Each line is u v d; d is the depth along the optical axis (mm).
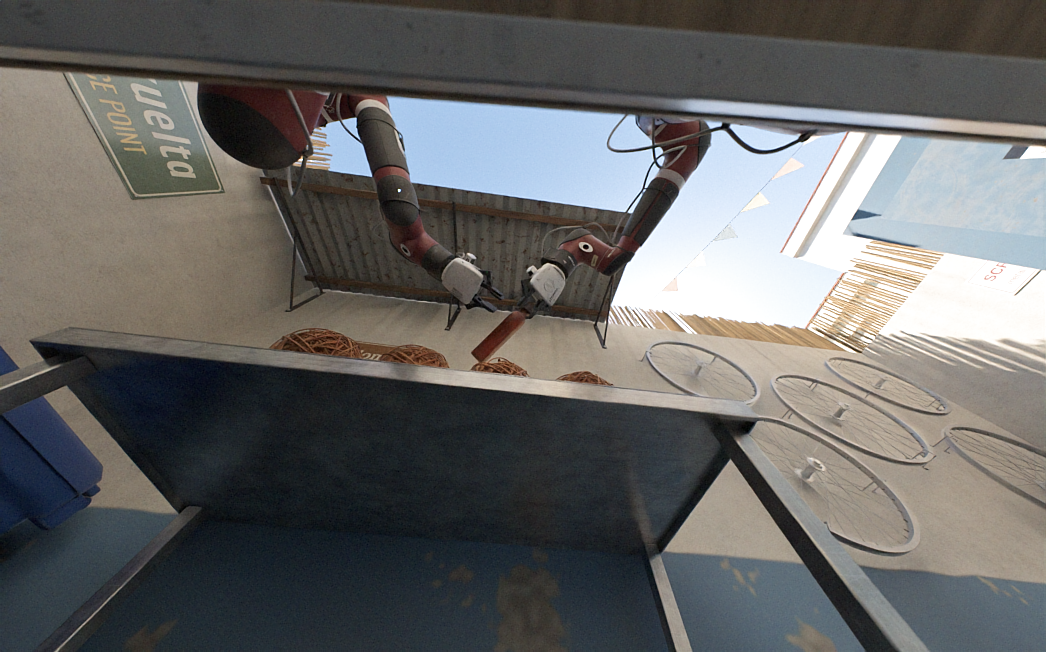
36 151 809
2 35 147
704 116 183
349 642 560
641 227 812
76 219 895
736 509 911
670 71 150
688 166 777
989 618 733
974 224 1062
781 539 845
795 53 146
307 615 585
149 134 1037
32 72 788
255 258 1505
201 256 1253
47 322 863
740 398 1356
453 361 1418
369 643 562
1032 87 151
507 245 1688
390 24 143
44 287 850
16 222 791
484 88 163
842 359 1881
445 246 1707
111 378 479
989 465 1173
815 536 344
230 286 1393
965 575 821
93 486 674
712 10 159
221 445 559
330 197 1562
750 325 2511
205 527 694
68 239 884
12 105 765
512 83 154
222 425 531
